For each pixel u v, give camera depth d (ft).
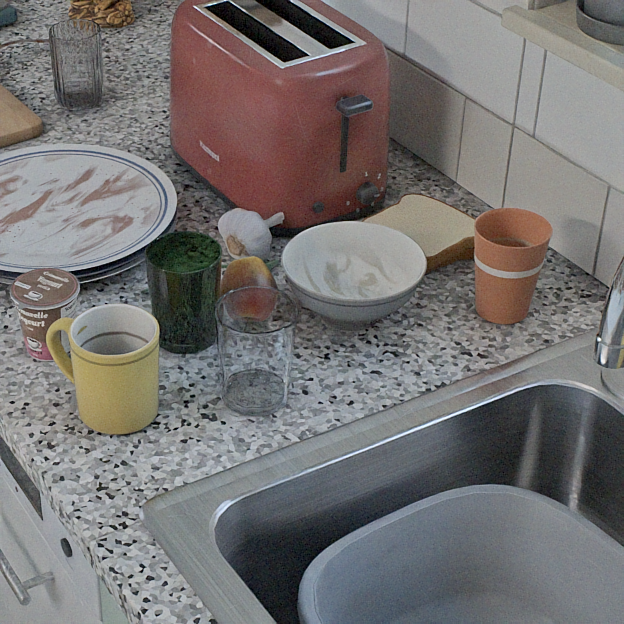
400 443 4.166
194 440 4.202
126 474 4.104
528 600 4.342
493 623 4.313
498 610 4.352
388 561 4.223
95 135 5.754
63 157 5.403
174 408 4.327
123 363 4.060
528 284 4.435
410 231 4.862
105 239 4.966
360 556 4.148
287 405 4.299
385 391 4.318
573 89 4.509
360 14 5.474
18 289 4.469
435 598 4.390
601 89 4.393
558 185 4.721
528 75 4.687
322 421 4.228
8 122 5.775
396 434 4.150
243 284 4.518
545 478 4.472
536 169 4.799
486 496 4.232
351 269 4.715
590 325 4.505
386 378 4.368
